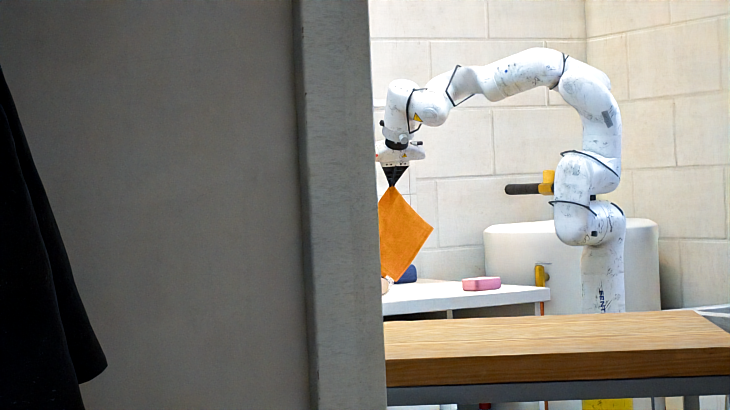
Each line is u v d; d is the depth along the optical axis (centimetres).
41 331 97.2
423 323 233.3
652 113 439.7
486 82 343.3
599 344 194.1
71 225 110.5
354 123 119.7
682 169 429.1
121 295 112.2
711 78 416.5
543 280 400.1
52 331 97.7
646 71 441.2
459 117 445.5
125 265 112.4
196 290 114.9
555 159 460.8
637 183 447.3
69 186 110.5
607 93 331.0
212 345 115.5
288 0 118.5
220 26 115.9
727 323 338.9
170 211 114.0
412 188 437.7
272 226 117.8
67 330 104.5
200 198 115.1
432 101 348.7
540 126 458.4
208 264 115.4
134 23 112.8
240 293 116.5
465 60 446.6
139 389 112.8
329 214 118.2
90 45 111.3
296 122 118.8
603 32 458.3
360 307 119.7
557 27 461.5
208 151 115.4
